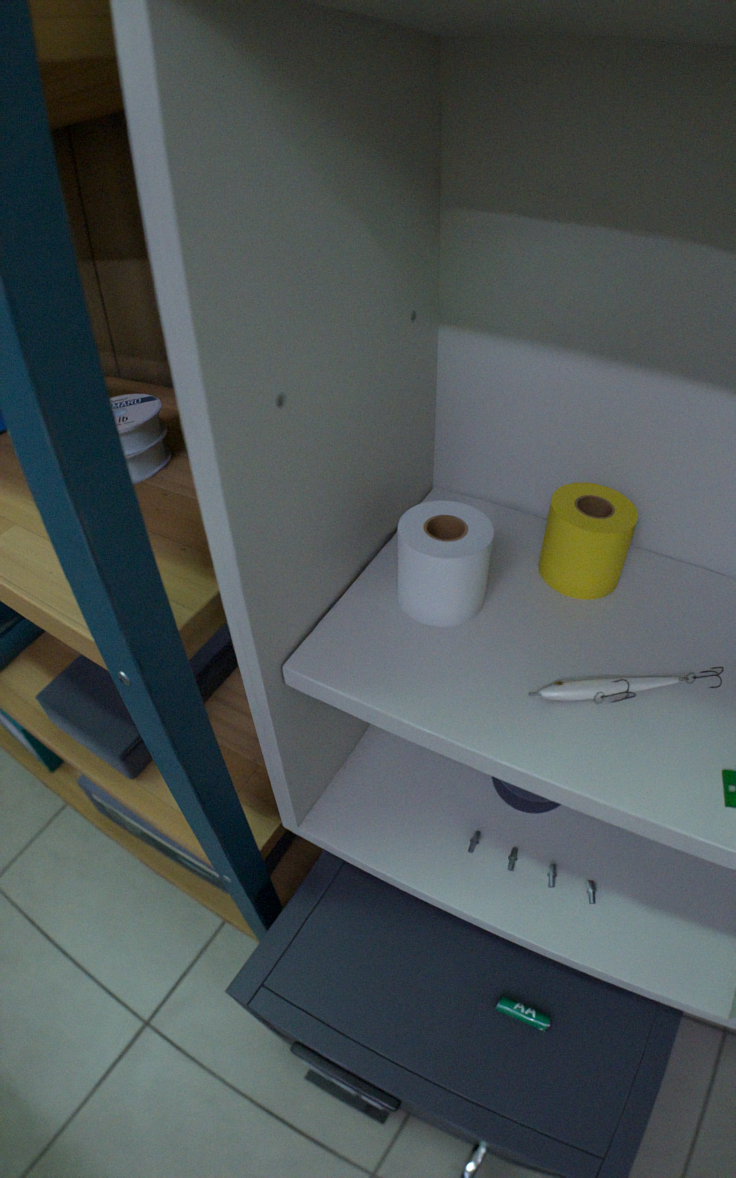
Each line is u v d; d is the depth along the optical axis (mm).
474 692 343
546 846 458
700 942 376
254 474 287
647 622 375
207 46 170
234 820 466
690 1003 342
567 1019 420
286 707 397
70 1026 735
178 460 488
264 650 348
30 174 171
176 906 900
